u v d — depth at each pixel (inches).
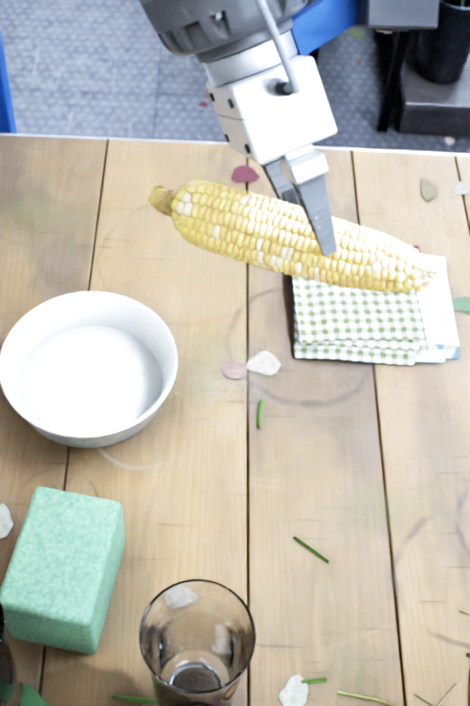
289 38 22.23
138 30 108.05
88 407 35.95
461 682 30.60
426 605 32.12
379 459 35.43
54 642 30.00
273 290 40.04
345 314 38.69
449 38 92.47
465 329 39.32
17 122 97.75
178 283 40.00
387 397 37.11
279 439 35.73
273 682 30.32
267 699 29.98
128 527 33.28
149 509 33.74
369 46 108.45
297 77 21.41
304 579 32.46
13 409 35.91
